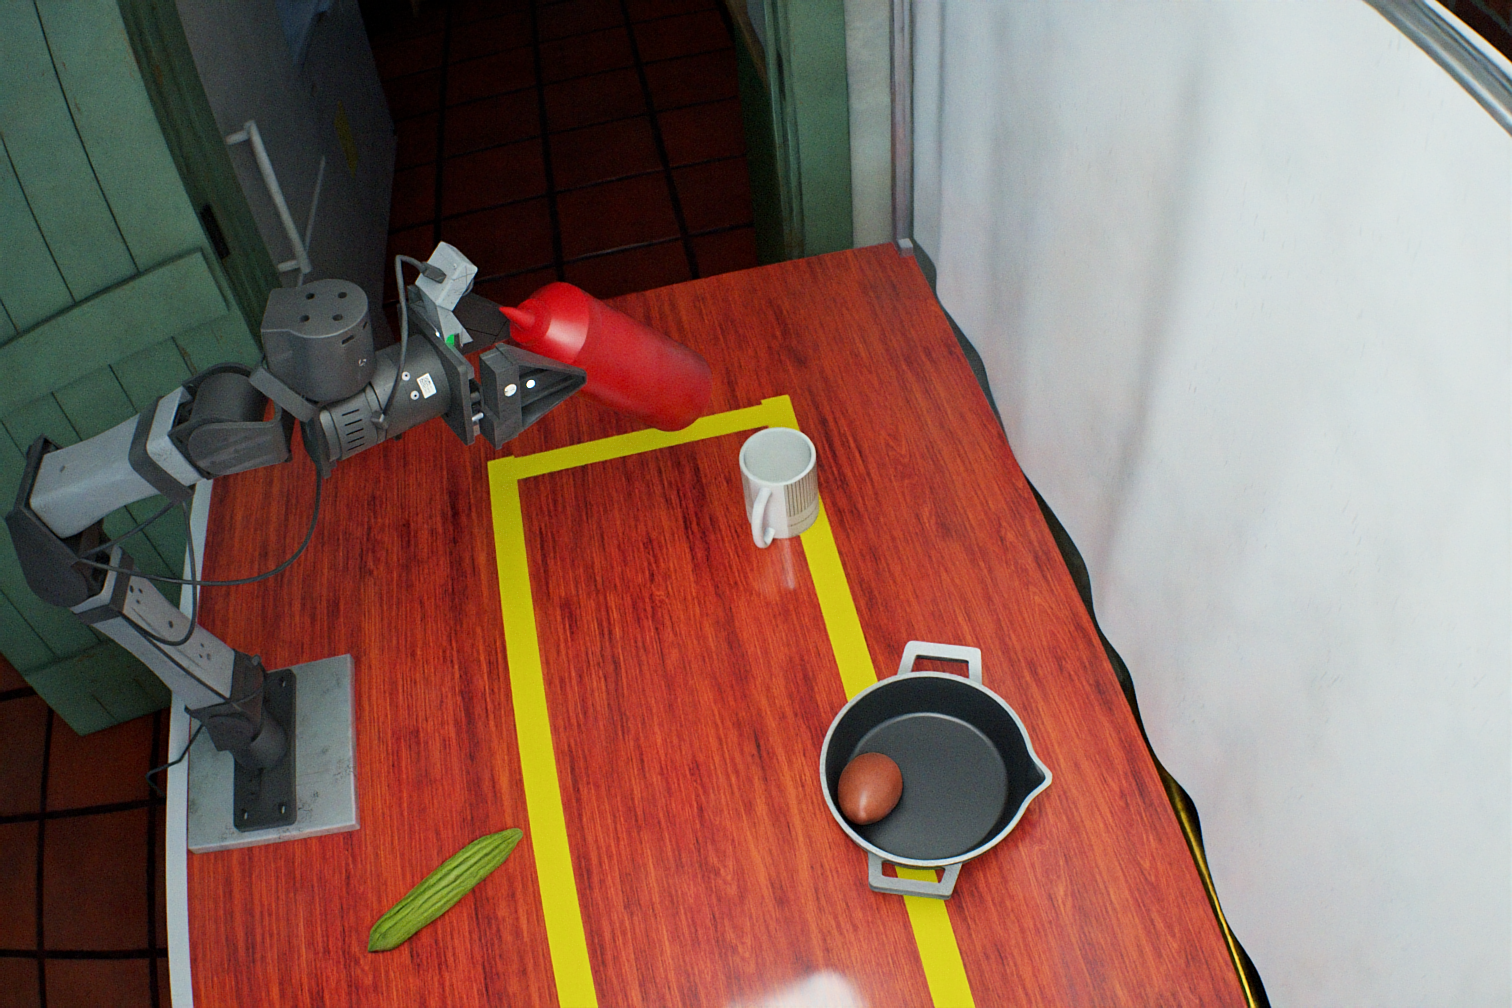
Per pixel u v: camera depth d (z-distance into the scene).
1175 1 0.700
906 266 1.537
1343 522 0.671
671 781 1.084
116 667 2.045
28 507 0.752
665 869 1.026
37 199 1.296
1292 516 0.724
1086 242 0.975
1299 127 0.597
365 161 2.984
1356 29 0.503
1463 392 0.508
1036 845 1.012
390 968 0.970
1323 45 0.540
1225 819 0.933
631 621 1.205
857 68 1.613
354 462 1.384
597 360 0.855
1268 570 0.775
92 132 1.271
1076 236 0.989
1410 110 0.475
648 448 1.358
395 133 3.428
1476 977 0.529
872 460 1.321
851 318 1.477
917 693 1.089
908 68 1.332
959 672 1.137
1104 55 0.826
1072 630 1.156
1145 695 1.068
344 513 1.331
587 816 1.065
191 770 1.095
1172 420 0.878
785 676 1.149
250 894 1.020
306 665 1.175
